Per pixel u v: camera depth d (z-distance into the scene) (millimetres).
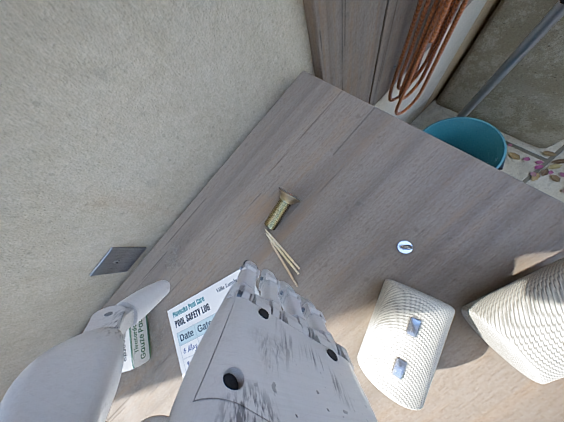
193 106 202
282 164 236
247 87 228
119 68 146
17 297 219
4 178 145
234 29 178
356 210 193
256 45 202
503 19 592
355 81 343
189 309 245
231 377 52
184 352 235
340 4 214
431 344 120
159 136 200
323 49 243
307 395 58
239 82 217
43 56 120
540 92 659
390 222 179
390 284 144
